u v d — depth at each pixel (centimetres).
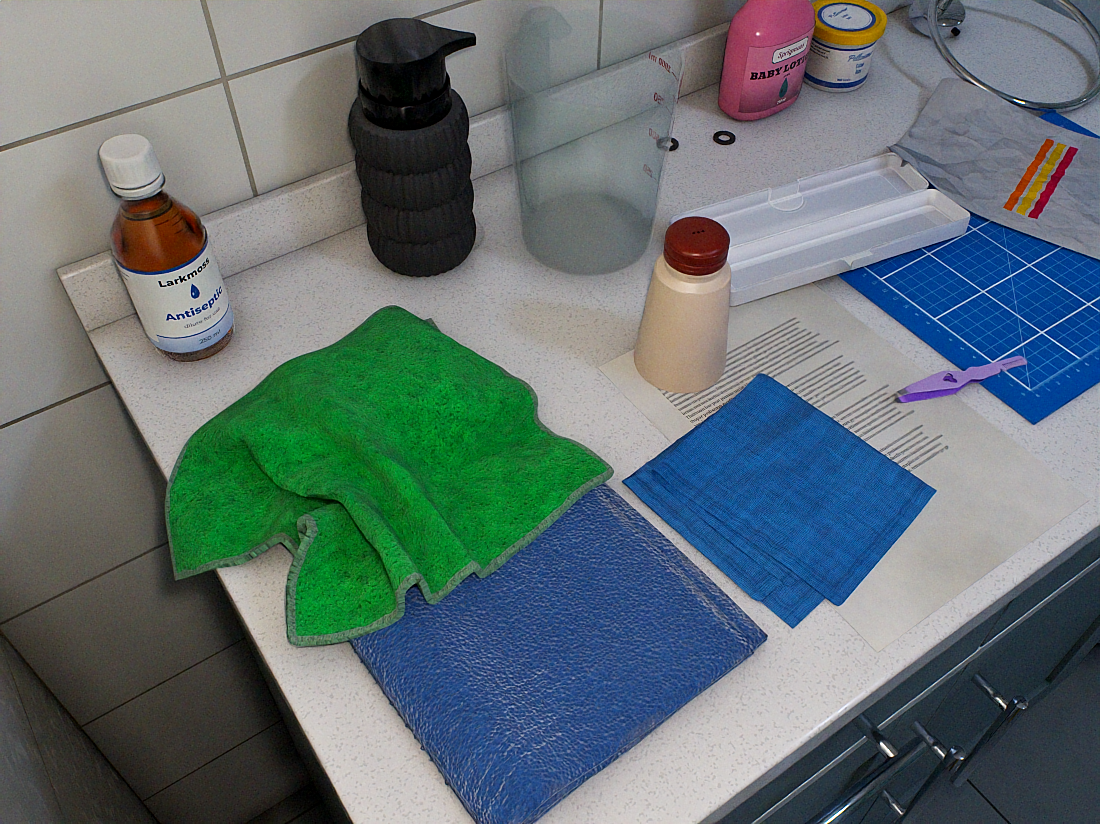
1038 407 64.7
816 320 70.3
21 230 63.1
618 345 68.6
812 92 89.3
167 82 62.4
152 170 58.2
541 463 59.9
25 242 63.8
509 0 73.1
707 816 48.3
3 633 84.5
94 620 89.9
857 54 86.5
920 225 75.5
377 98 63.3
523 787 47.0
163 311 63.4
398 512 56.1
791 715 51.4
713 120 86.4
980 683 84.0
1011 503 60.1
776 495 59.8
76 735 95.0
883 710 69.9
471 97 76.7
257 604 55.4
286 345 68.5
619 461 62.1
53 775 77.1
